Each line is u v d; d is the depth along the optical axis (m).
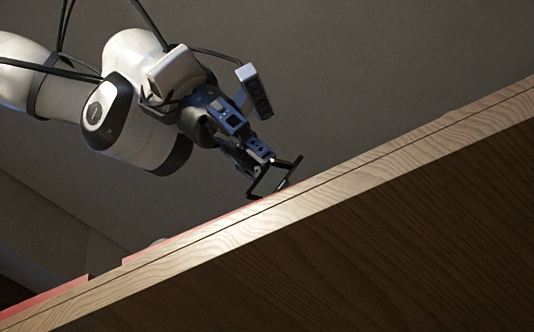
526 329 1.022
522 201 0.862
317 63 3.170
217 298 0.982
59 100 1.600
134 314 1.005
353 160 0.879
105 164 3.553
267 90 3.264
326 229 0.894
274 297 0.980
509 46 3.109
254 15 3.019
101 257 3.814
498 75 3.205
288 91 3.267
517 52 3.128
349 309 0.995
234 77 3.219
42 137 3.446
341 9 2.999
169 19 3.033
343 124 3.386
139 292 0.974
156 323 1.018
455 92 3.265
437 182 0.843
